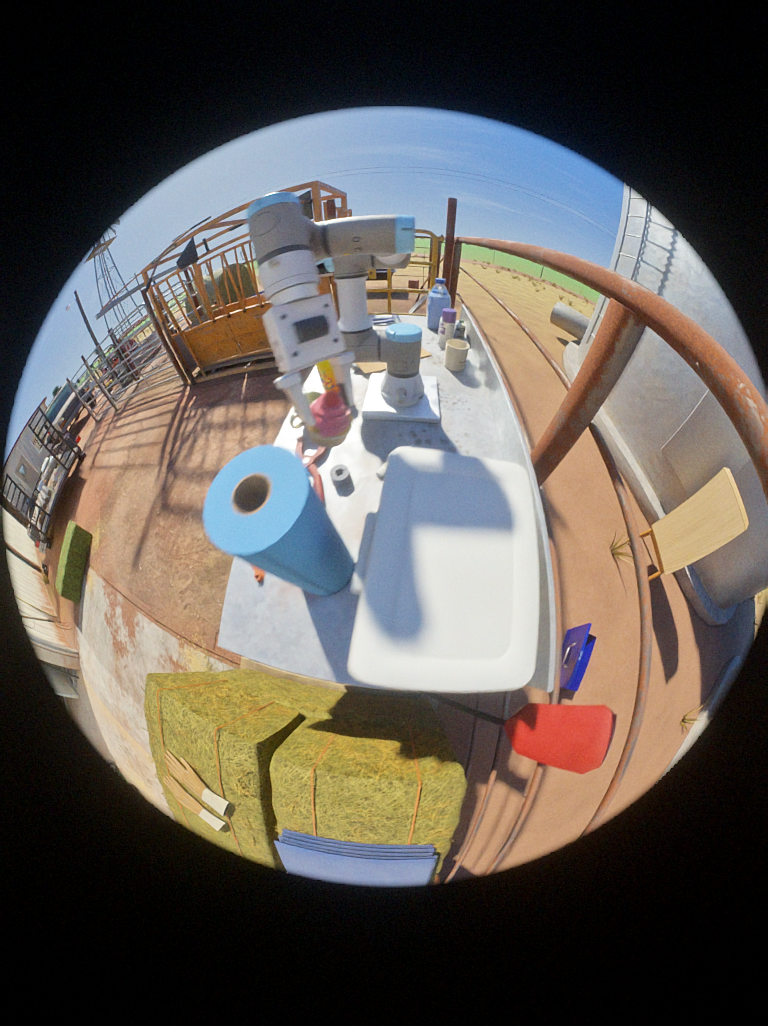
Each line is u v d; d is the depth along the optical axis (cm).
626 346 19.2
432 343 87.8
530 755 25.3
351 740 42.0
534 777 21.1
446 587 23.2
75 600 76.4
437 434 61.0
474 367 78.7
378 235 17.3
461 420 63.8
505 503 27.9
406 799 21.3
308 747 34.2
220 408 205.8
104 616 89.3
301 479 20.8
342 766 28.6
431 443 59.4
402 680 18.5
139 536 133.2
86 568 106.5
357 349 51.0
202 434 187.7
